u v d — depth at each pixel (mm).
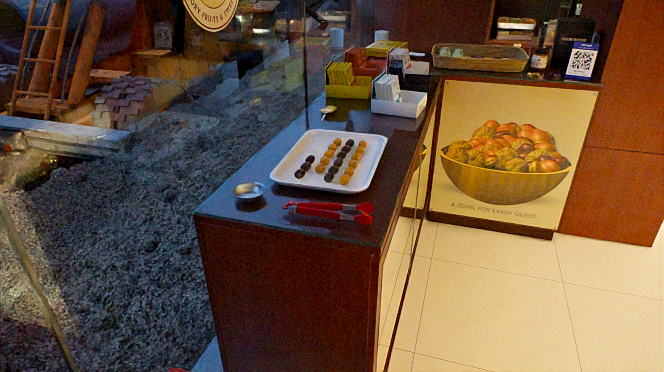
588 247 2278
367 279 962
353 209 1008
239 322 1168
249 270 1061
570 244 2301
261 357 1213
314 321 1078
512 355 1692
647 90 1938
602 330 1797
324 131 1392
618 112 2015
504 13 4818
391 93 1548
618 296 1966
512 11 4786
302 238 962
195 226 1044
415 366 1651
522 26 4581
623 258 2199
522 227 2344
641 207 2187
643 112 1984
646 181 2121
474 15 4927
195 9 1008
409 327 1816
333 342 1094
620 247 2277
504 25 4622
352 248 933
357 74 1985
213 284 1126
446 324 1829
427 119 1601
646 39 1851
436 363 1662
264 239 997
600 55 2033
